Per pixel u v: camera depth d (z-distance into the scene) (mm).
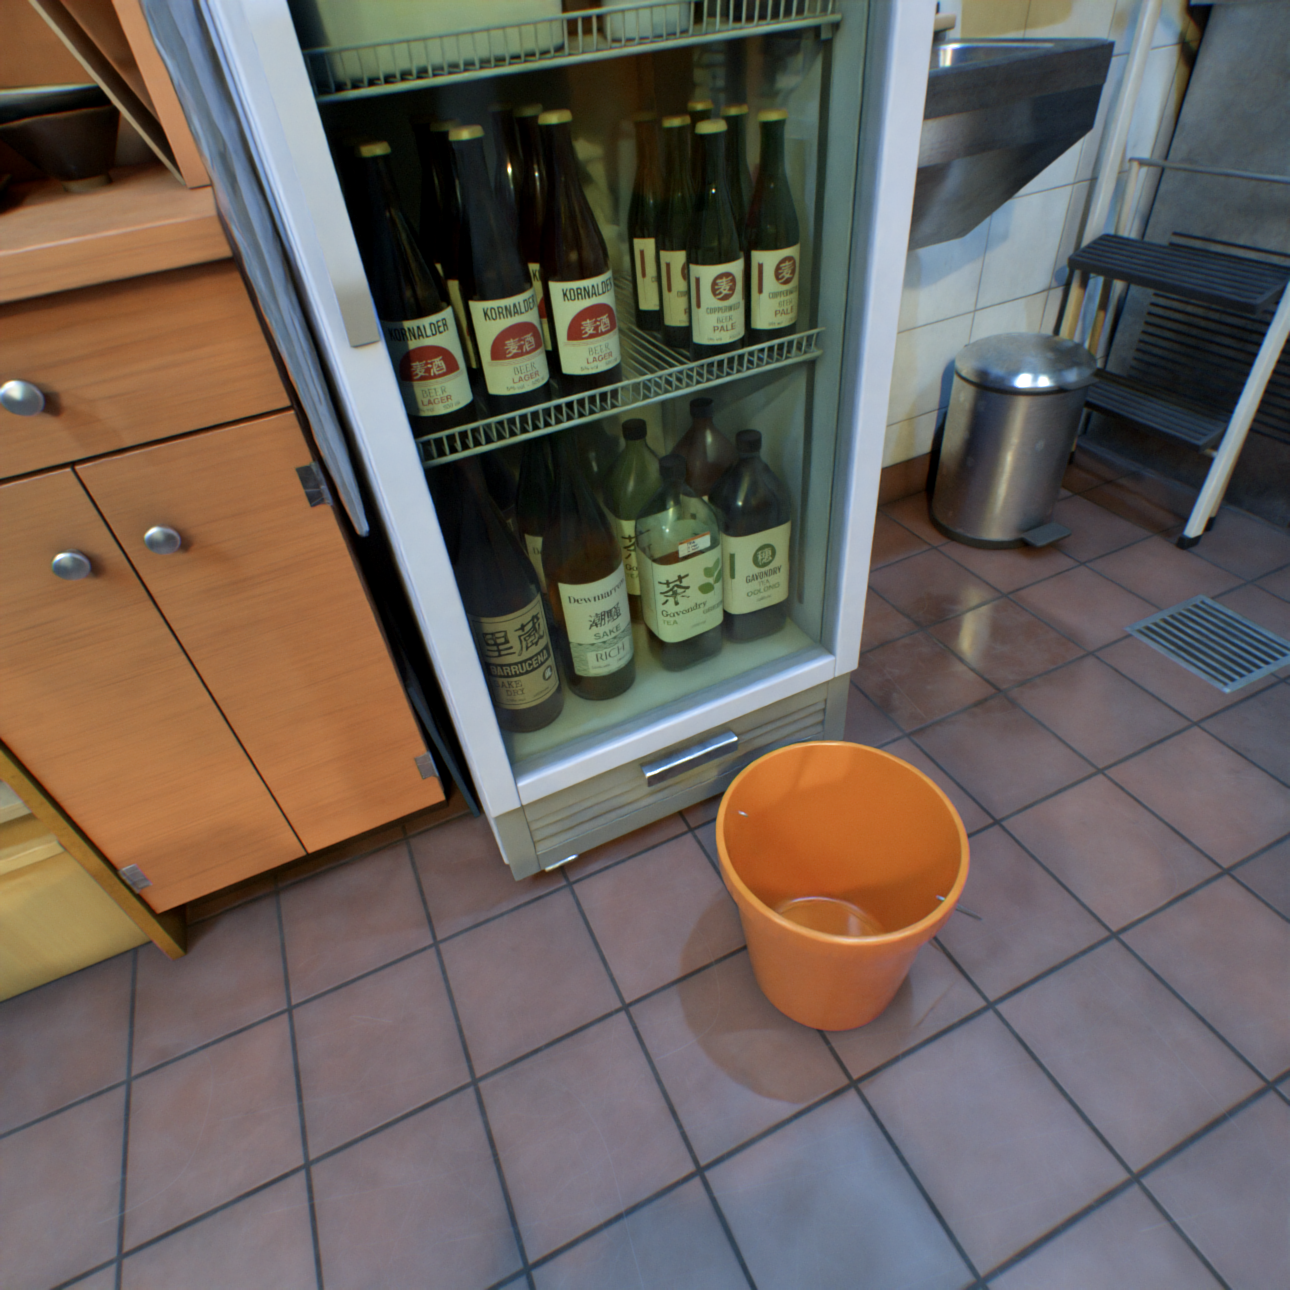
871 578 1627
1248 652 1368
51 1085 997
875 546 1713
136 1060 1011
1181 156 1559
